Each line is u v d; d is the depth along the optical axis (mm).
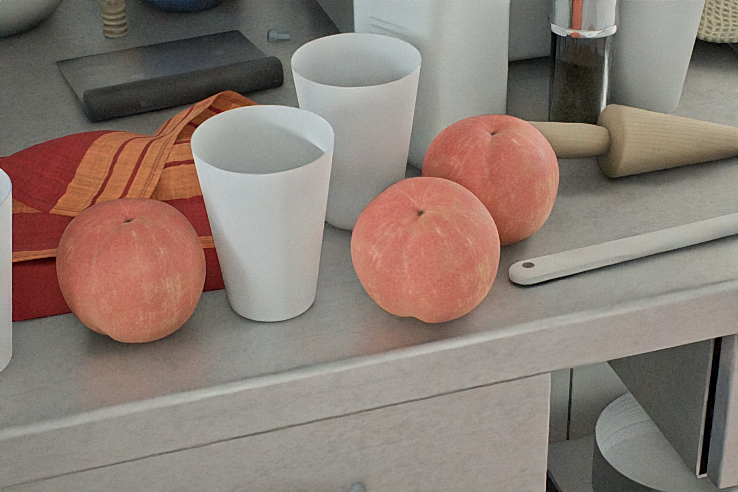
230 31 1261
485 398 950
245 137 908
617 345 927
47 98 1166
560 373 1876
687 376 1058
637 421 1880
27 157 1040
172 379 861
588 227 990
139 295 849
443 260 852
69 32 1270
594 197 1023
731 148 1051
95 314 862
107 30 1254
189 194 1025
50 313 917
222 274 906
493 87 1068
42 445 836
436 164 943
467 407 949
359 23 1030
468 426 957
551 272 932
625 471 1816
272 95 1162
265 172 919
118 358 879
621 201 1018
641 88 1101
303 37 1251
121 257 846
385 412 931
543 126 1015
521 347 905
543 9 1150
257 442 912
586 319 910
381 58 993
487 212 880
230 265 887
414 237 857
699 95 1148
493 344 898
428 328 898
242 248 872
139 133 1114
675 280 936
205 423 862
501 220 936
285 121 904
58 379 863
